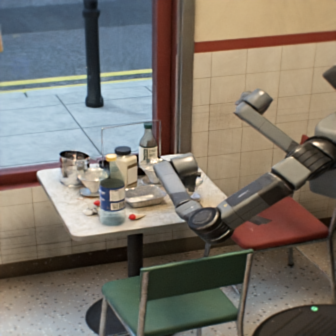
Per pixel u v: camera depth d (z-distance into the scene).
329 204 4.556
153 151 3.701
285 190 2.737
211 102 4.027
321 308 3.605
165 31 3.839
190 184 3.241
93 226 3.323
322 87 4.157
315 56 4.055
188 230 4.383
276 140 3.346
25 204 4.033
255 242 3.687
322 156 2.742
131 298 3.310
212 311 3.238
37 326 3.879
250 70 3.995
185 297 3.319
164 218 3.383
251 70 3.997
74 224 3.336
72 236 3.273
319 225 3.820
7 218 4.045
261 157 4.272
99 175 3.570
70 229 3.302
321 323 3.512
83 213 3.405
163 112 4.052
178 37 3.783
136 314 3.218
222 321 3.215
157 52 3.882
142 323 3.062
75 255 4.267
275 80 4.062
